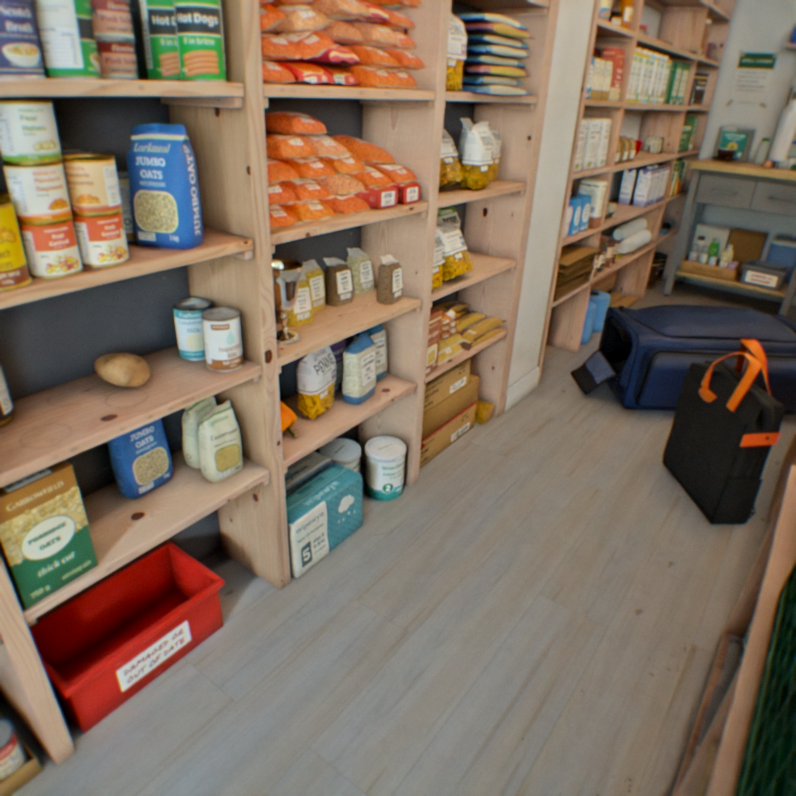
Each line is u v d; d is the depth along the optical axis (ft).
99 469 4.028
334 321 4.759
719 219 12.996
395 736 3.844
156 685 4.091
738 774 2.074
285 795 3.480
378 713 3.985
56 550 3.165
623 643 4.576
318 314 4.888
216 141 3.473
